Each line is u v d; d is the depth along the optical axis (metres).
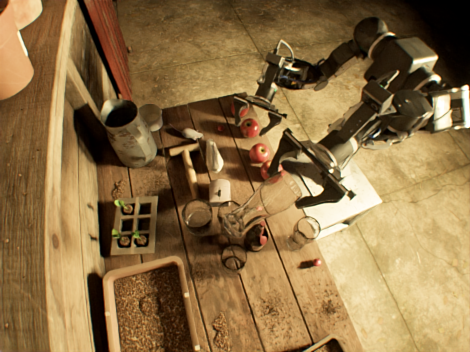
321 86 0.905
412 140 2.116
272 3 3.099
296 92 2.317
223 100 1.052
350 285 1.529
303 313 0.682
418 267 1.592
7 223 0.184
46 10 0.338
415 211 1.790
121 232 0.727
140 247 0.710
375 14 3.150
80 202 0.667
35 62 0.278
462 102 0.459
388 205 1.805
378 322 1.424
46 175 0.207
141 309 0.567
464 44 3.060
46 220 0.189
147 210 0.802
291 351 0.635
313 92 2.329
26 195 0.197
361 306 1.470
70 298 0.484
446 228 1.733
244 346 0.637
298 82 0.808
